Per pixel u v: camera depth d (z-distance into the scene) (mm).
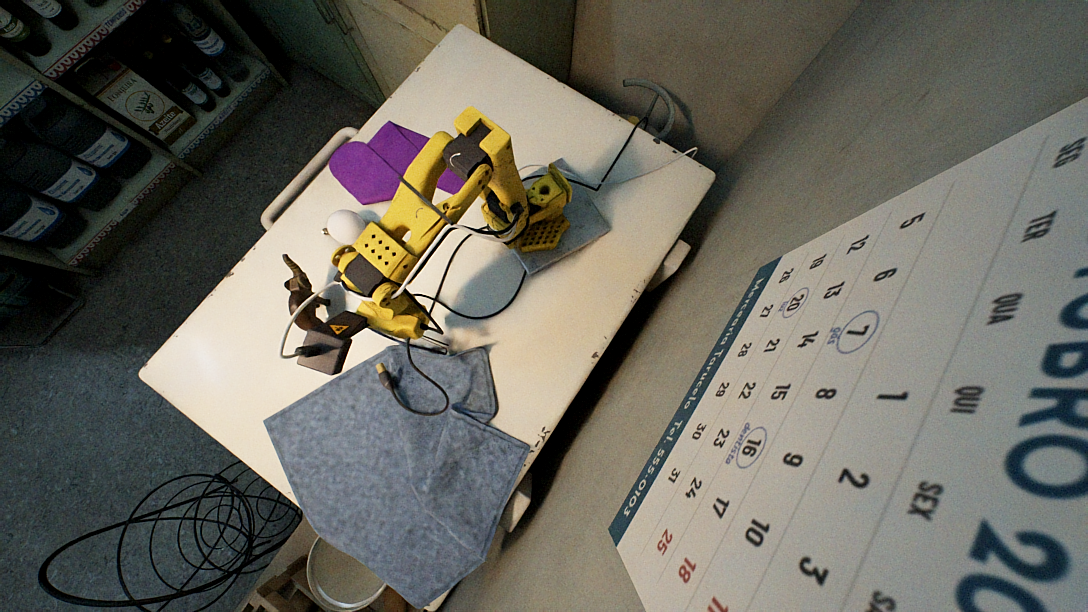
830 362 157
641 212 561
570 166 576
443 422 488
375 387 497
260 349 509
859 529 104
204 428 488
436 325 375
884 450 112
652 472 252
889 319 142
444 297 528
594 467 407
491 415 483
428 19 832
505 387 503
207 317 517
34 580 1184
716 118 1066
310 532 822
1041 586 68
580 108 599
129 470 1257
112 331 1356
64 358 1333
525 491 511
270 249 540
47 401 1301
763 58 860
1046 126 130
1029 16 187
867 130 287
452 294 530
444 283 533
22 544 1205
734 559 139
